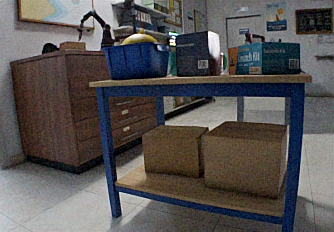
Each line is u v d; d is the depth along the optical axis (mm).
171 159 1173
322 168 1578
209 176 1030
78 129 1671
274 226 1028
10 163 1917
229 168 974
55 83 1625
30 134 1902
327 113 3449
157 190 1041
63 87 1592
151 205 1287
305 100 4918
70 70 1581
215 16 6223
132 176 1198
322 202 1166
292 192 764
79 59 1646
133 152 2194
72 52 1561
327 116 3234
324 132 2451
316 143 2116
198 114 3909
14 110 1942
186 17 5157
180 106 4057
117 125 2062
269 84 746
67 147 1694
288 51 776
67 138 1673
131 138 2252
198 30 5772
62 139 1703
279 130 996
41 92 1722
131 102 2231
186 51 938
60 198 1380
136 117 2313
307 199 1215
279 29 5570
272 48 758
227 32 6260
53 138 1754
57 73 1597
